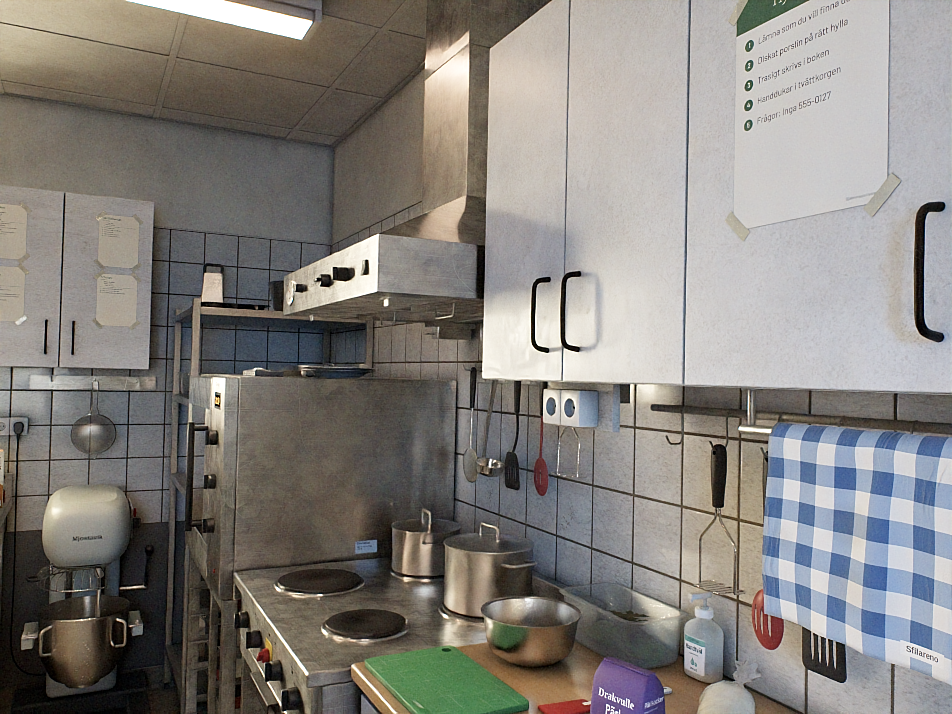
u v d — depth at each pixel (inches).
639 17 45.64
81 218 119.33
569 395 58.96
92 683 114.14
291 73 114.63
